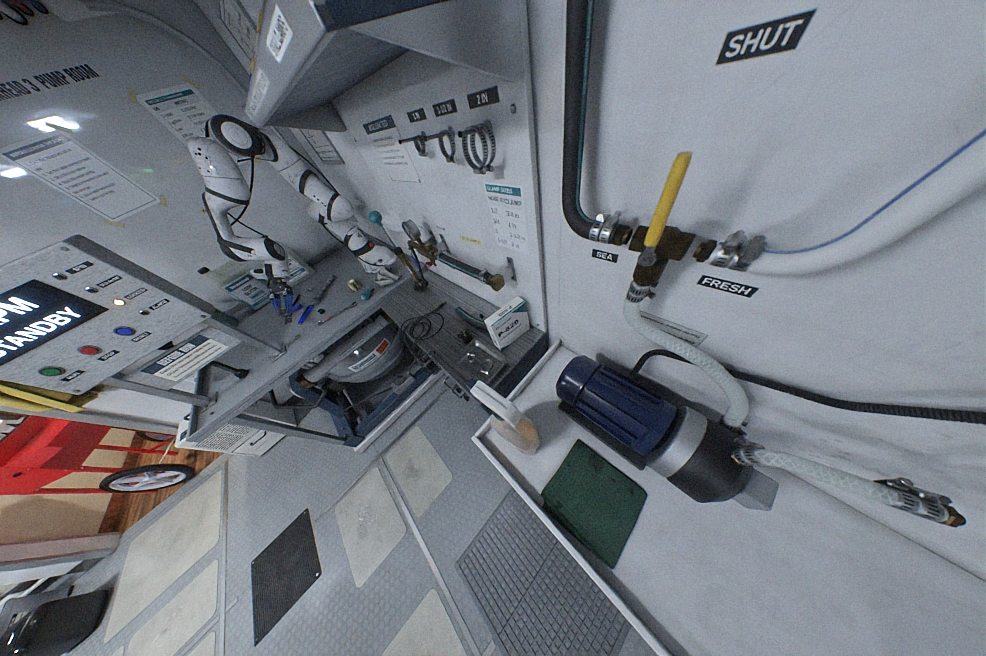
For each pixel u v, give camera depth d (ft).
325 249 5.227
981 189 0.448
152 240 3.587
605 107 0.756
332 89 1.363
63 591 4.681
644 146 0.756
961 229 0.488
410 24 0.579
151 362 2.476
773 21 0.474
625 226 0.827
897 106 0.448
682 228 0.841
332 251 5.286
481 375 2.133
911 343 0.648
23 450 4.008
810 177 0.574
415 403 5.456
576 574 3.110
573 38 0.619
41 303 1.816
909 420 0.769
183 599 4.127
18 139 2.650
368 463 4.830
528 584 3.154
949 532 0.927
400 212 2.749
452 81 1.079
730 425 1.162
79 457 4.539
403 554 3.725
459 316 2.744
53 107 2.697
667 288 1.045
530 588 3.127
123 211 3.304
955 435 0.716
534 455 1.679
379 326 4.009
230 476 5.508
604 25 0.636
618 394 1.366
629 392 1.362
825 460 1.091
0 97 2.499
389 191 2.536
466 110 1.136
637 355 1.520
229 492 5.245
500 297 2.431
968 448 0.716
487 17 0.688
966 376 0.620
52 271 1.793
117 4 2.524
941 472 0.807
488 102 1.024
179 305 2.331
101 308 2.017
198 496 5.383
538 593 3.091
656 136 0.719
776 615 1.033
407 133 1.593
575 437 1.684
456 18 0.638
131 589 4.464
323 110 2.036
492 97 0.996
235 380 3.180
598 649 2.698
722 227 0.760
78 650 4.055
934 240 0.518
